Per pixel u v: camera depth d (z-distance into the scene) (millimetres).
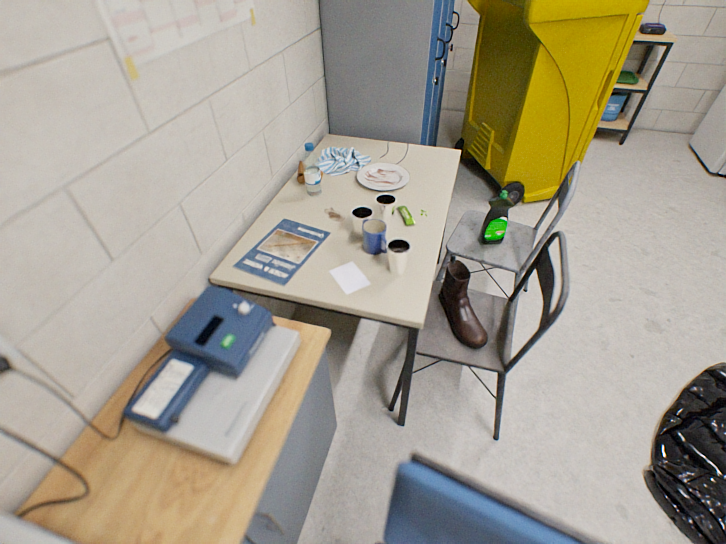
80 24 702
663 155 3283
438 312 1459
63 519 743
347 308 1110
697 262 2302
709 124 3116
